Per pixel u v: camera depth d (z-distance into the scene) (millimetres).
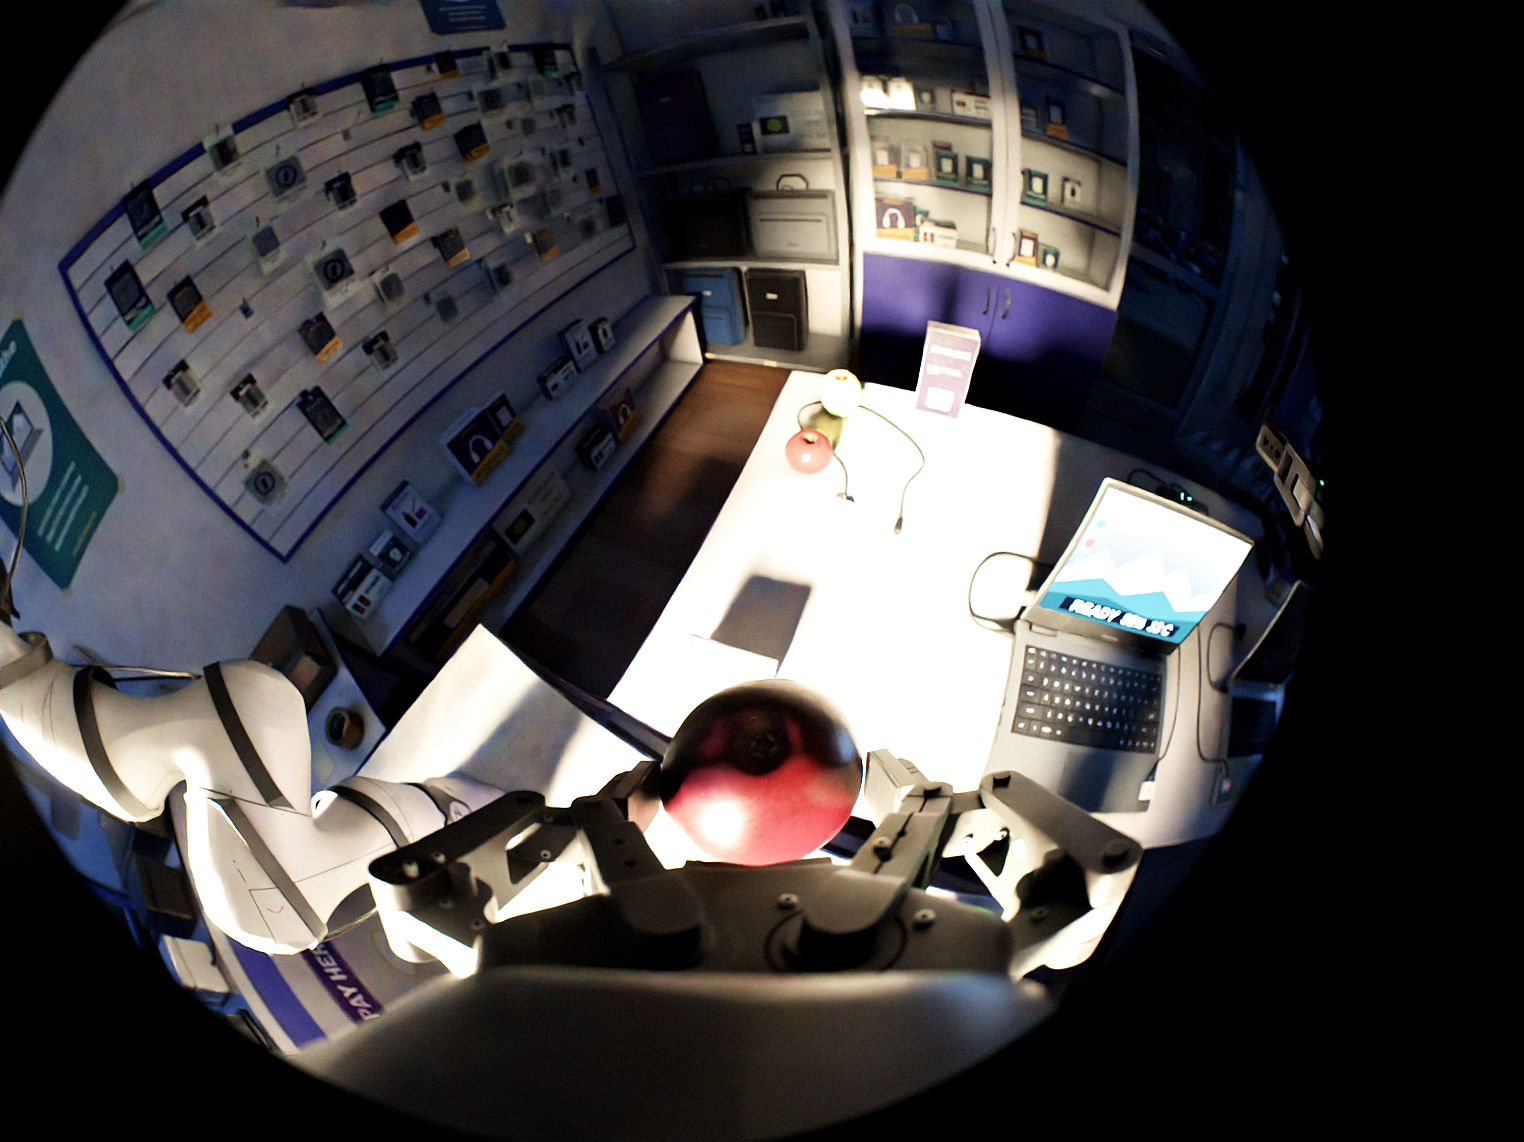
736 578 505
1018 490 432
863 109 872
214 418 615
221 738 124
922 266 1168
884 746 302
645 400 2056
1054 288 842
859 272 1674
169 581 528
